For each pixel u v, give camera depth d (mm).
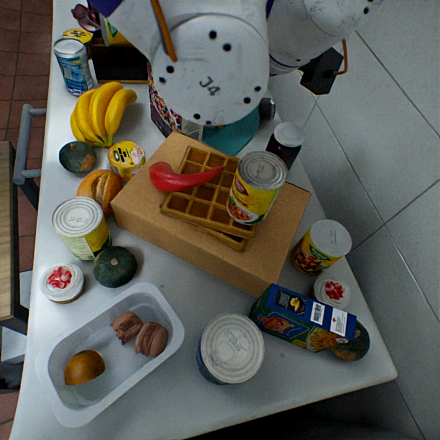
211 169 518
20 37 2237
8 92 1936
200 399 464
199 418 451
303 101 908
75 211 492
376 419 757
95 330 484
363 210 710
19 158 671
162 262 570
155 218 516
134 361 477
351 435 733
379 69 617
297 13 327
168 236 523
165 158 589
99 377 459
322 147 840
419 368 609
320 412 1032
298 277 593
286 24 348
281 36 364
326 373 508
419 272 580
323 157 841
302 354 519
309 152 907
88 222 484
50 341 423
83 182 584
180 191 521
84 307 510
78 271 502
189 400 461
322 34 332
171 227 511
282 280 585
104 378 460
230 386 479
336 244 525
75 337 450
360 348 489
